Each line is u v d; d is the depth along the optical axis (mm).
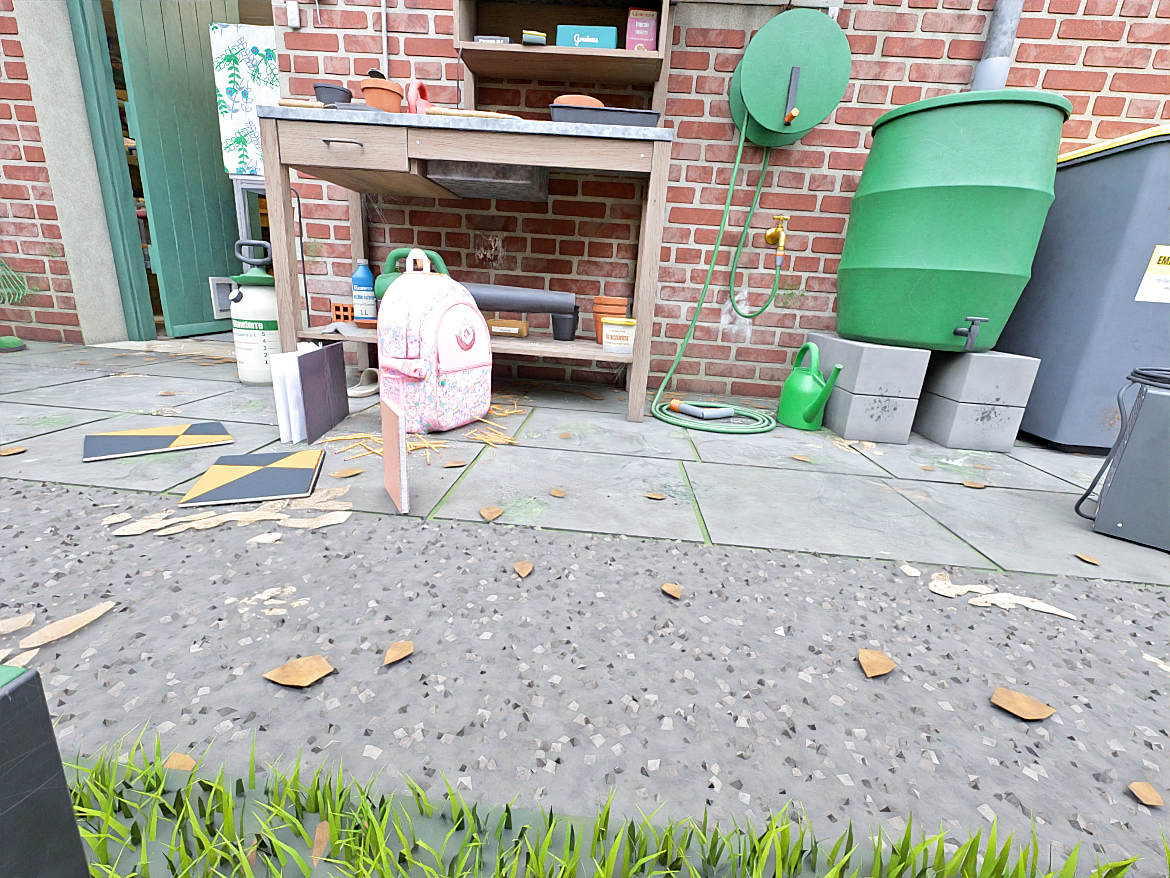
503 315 2131
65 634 565
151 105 2410
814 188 1922
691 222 1983
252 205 3206
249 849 372
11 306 2266
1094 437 1595
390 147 1472
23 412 1321
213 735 468
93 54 2164
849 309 1689
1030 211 1402
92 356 2075
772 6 1776
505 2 1803
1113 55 1747
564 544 853
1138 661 661
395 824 396
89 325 2305
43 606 619
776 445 1507
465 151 1466
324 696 516
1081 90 1783
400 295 1286
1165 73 1755
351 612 648
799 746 500
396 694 527
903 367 1542
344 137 1473
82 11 2117
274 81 2347
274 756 451
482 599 693
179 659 553
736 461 1336
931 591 789
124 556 733
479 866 371
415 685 541
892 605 745
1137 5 1705
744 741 501
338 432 1339
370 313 2008
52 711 480
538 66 1750
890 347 1549
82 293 2263
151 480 977
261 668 549
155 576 692
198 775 422
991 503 1167
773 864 386
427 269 1431
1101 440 1597
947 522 1045
